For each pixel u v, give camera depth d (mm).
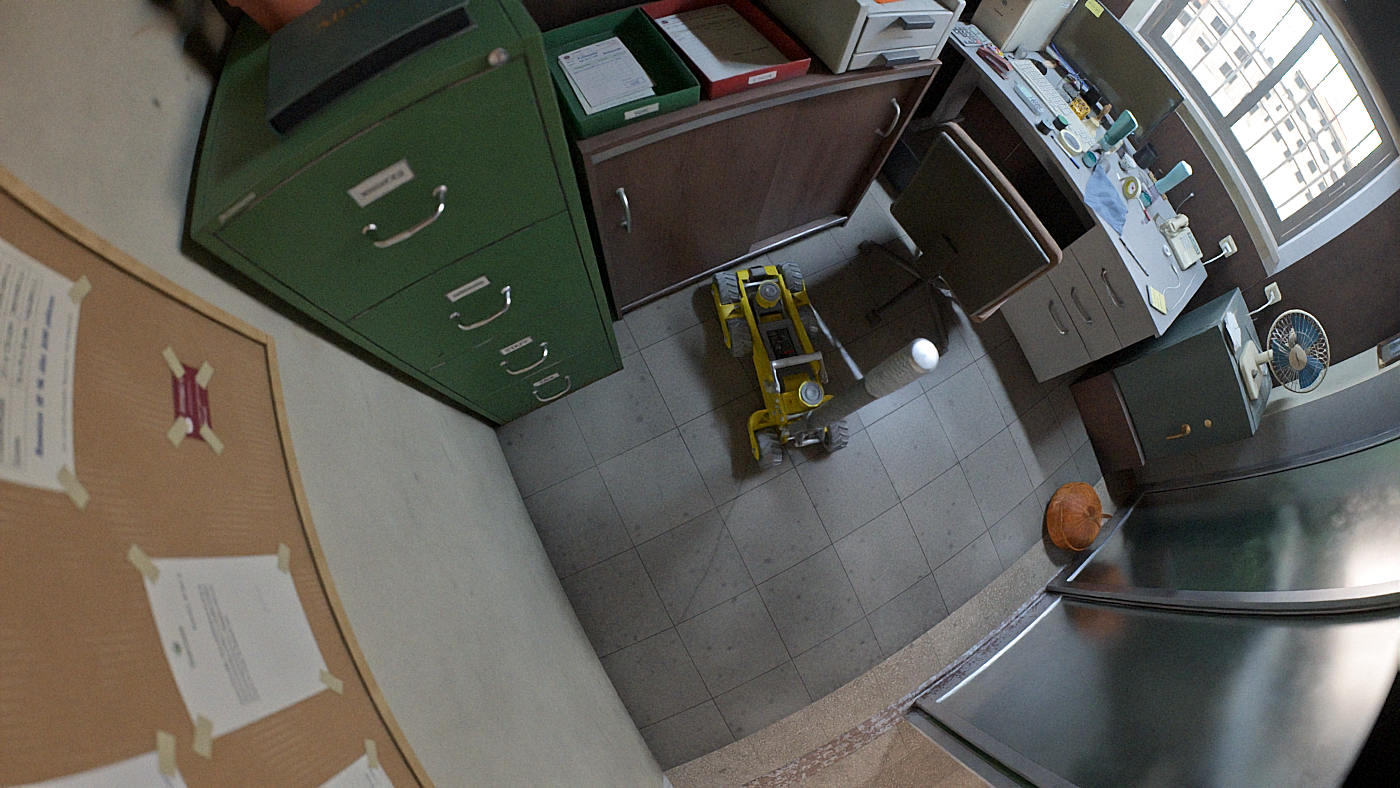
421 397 1093
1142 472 1534
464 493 1100
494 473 1419
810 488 1605
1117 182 1110
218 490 343
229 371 422
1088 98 1179
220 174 384
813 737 1396
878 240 1827
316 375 652
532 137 559
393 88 398
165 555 242
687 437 1644
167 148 350
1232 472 968
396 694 482
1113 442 1497
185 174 393
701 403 1671
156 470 265
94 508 178
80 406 187
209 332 399
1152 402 1259
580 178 1032
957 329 1742
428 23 382
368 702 409
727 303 1667
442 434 1131
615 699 1383
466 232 670
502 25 418
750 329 1660
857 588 1523
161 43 300
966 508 1581
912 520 1575
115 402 232
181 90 371
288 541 424
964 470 1614
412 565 705
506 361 1169
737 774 1366
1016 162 1867
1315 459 504
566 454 1630
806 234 1747
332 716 343
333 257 557
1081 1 899
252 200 393
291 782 238
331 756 305
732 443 1640
